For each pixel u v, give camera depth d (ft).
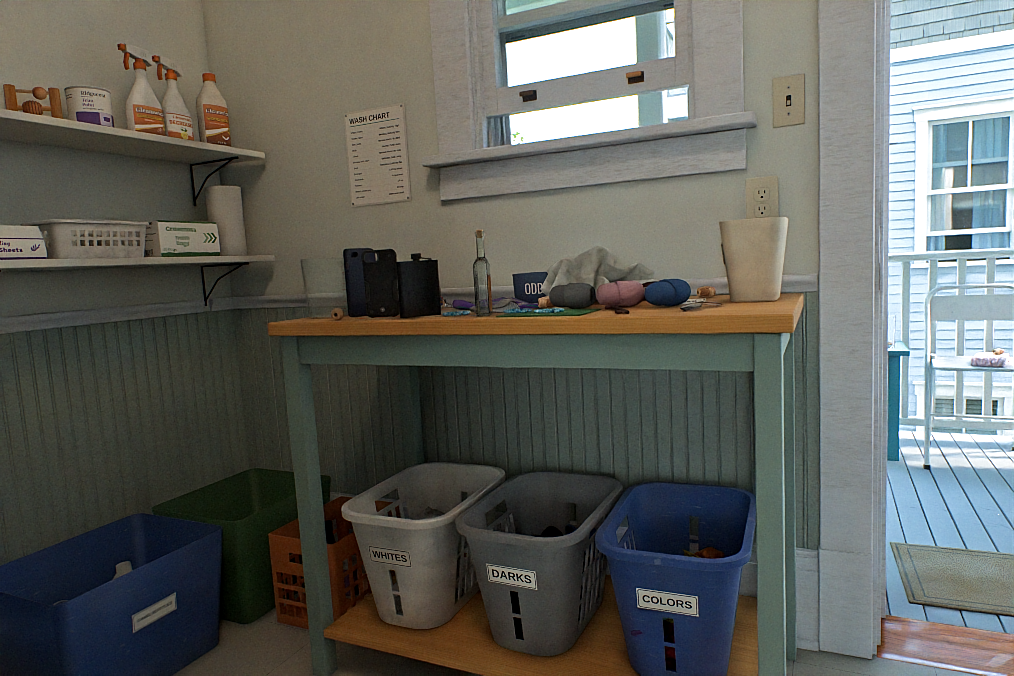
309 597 5.462
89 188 6.384
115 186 6.618
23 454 5.840
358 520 5.240
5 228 5.156
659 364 4.021
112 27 6.594
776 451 3.774
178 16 7.268
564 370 6.222
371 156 6.826
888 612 6.015
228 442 7.850
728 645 4.436
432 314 4.910
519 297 5.695
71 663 4.862
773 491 3.809
